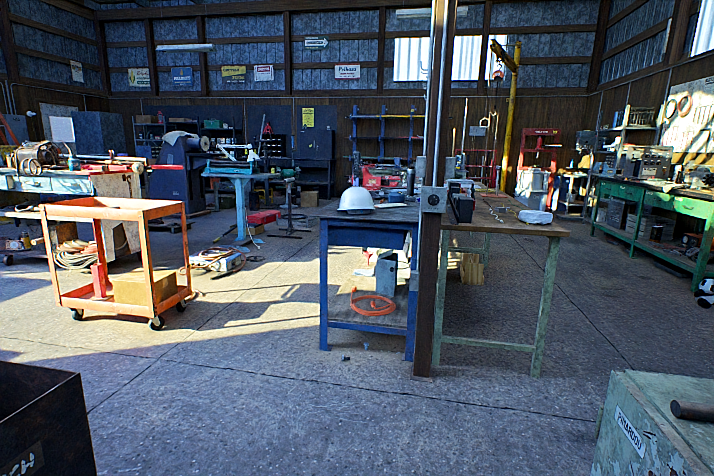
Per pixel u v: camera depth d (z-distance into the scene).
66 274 3.602
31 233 3.801
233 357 2.254
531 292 3.385
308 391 1.955
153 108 9.883
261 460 1.521
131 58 9.898
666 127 5.129
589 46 7.846
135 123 9.578
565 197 7.961
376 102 8.749
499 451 1.591
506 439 1.658
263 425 1.711
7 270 3.679
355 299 2.546
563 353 2.373
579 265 4.218
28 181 3.495
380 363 2.222
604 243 5.261
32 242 3.691
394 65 8.672
